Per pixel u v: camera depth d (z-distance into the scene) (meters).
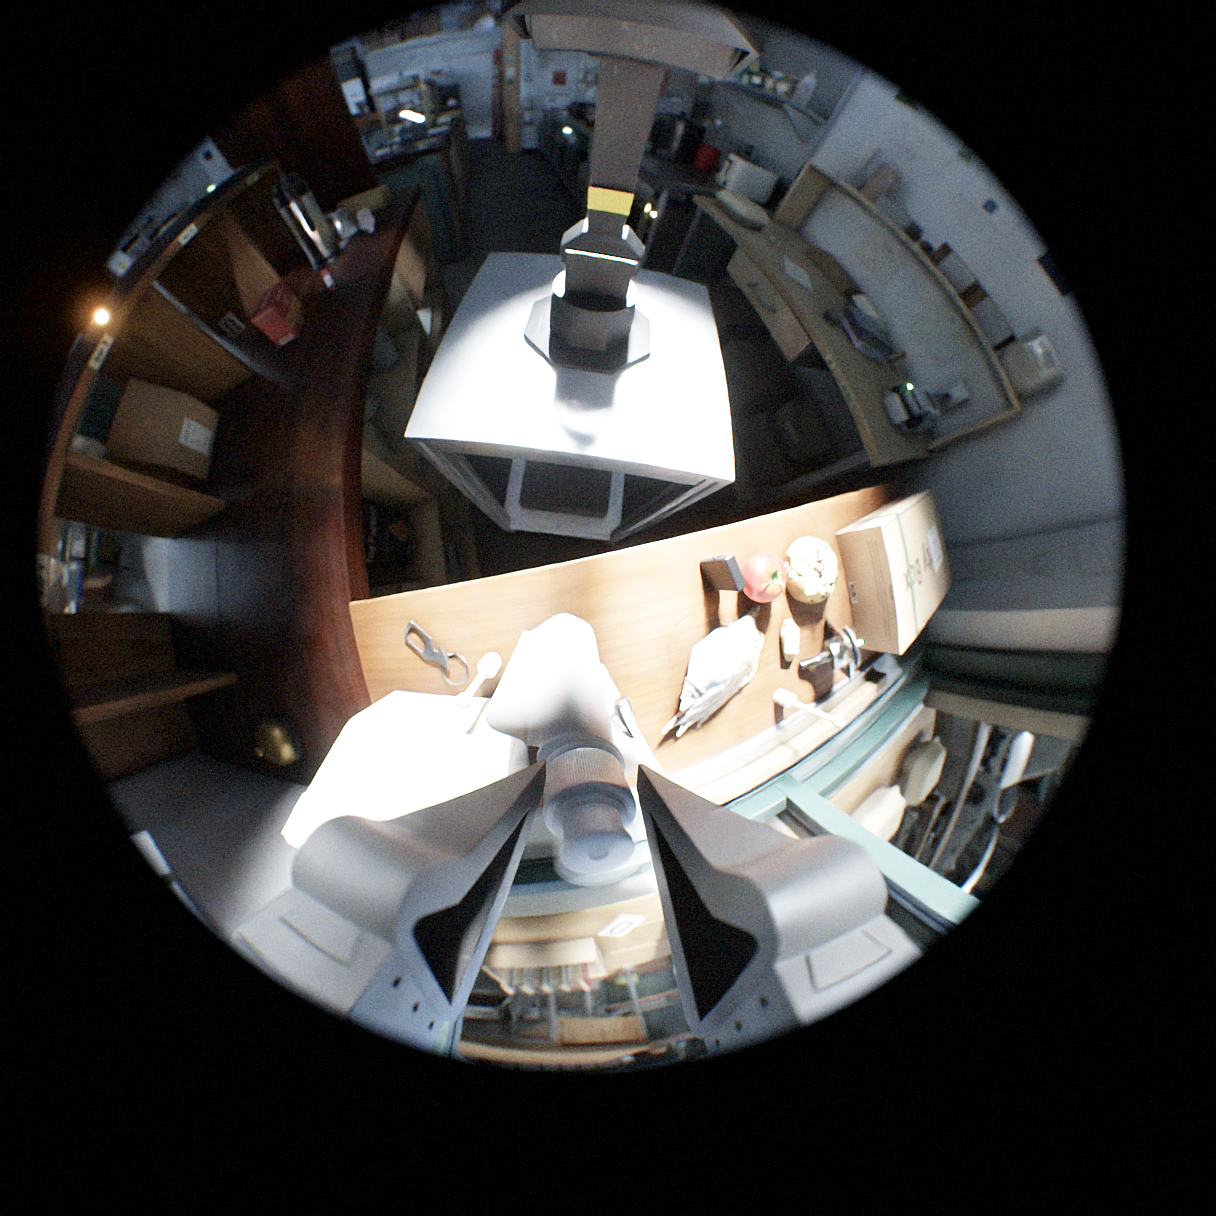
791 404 0.834
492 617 0.282
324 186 0.323
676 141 0.590
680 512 1.332
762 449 1.015
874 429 0.468
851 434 0.909
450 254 1.439
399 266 0.490
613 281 0.293
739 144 0.561
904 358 0.549
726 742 0.280
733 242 1.071
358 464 0.359
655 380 0.392
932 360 0.444
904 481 0.701
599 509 1.036
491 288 0.400
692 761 0.272
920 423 0.437
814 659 0.288
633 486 1.329
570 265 0.274
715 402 0.397
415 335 0.691
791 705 0.269
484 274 0.407
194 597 0.242
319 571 0.293
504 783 0.058
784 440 0.931
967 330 0.272
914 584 0.255
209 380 0.252
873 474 0.844
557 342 0.378
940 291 0.296
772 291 0.585
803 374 1.066
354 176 0.350
